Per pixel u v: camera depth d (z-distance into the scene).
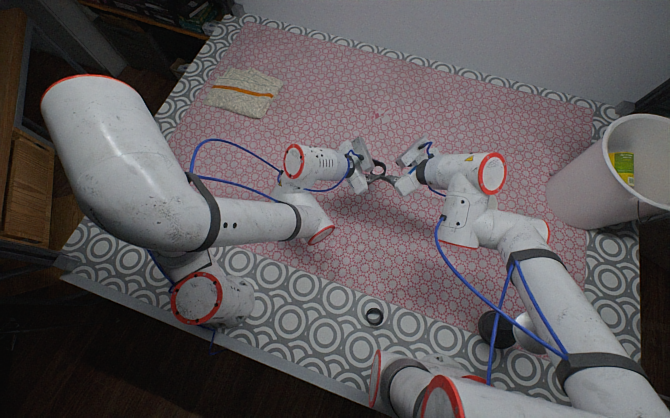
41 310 1.671
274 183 0.975
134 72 2.305
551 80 1.075
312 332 0.811
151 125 0.370
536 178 0.976
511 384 0.764
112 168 0.301
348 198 0.952
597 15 0.852
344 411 1.488
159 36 1.848
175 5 1.644
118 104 0.350
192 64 1.166
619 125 0.760
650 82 0.966
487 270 0.868
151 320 1.649
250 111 1.040
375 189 0.965
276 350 0.795
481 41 1.034
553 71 1.043
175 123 1.065
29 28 1.165
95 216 0.308
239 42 1.207
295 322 0.821
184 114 1.078
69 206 1.388
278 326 0.817
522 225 0.521
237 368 1.560
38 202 0.994
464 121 1.060
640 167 0.849
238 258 0.886
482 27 0.991
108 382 1.540
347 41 1.206
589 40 0.917
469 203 0.531
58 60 2.355
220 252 0.893
